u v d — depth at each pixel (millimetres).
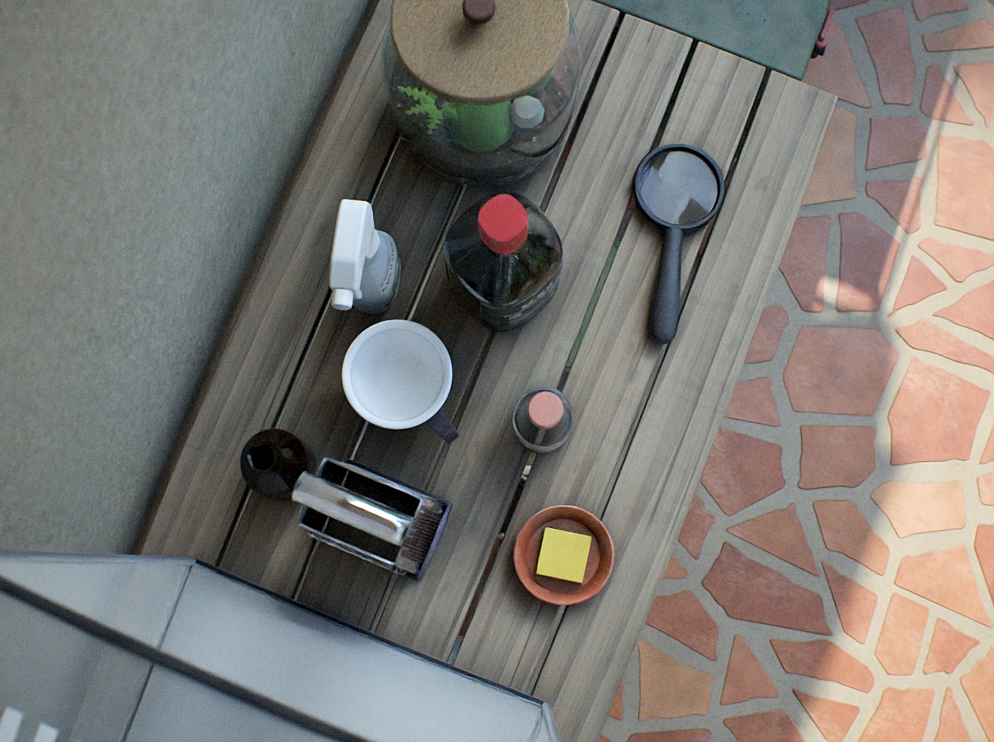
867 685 1892
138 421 1078
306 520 1038
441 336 1199
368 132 1225
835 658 1897
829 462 1937
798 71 1463
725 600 1908
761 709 1888
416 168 1221
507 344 1199
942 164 2002
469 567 1171
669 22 1470
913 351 1962
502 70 1016
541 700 1150
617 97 1231
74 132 744
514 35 1021
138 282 953
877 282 1975
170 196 950
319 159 1222
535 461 1184
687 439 1188
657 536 1176
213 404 1190
